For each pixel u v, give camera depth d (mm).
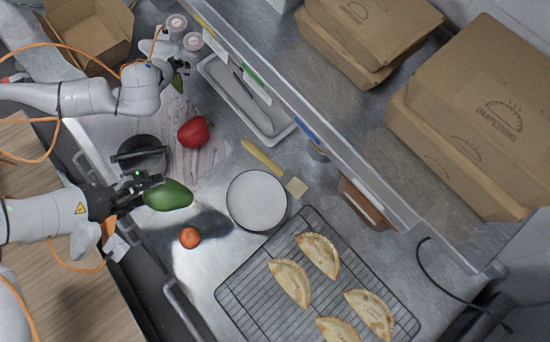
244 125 1416
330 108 856
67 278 1392
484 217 756
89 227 811
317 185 1334
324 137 830
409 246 1262
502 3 789
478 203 741
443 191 788
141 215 1293
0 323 683
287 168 1356
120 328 1334
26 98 937
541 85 674
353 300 1158
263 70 891
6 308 694
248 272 1229
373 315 1138
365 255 1250
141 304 2004
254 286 1191
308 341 1159
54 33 1454
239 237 1268
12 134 1597
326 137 830
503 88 669
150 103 957
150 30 1572
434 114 704
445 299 1204
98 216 861
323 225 1284
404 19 781
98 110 951
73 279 1391
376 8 788
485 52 699
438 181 795
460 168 717
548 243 1020
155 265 2074
